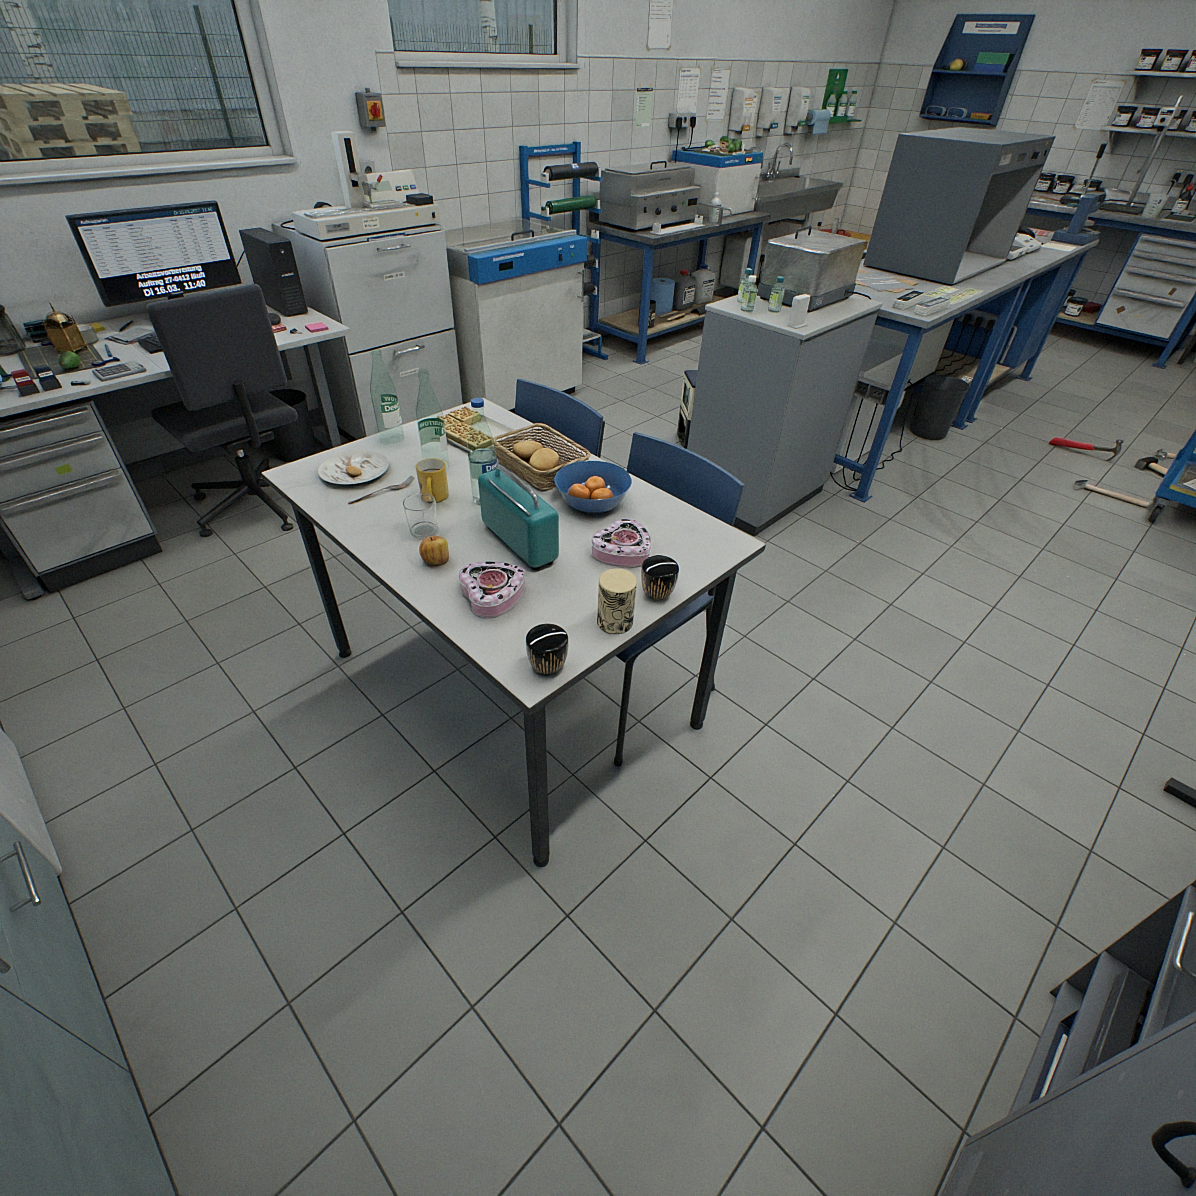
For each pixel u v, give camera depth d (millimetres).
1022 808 1957
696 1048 1462
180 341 2328
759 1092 1403
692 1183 1288
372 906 1679
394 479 1873
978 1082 1429
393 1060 1428
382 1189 1268
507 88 3561
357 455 1947
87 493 2461
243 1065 1413
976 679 2355
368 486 1840
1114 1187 762
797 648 2450
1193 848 1871
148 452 3179
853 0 5159
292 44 2816
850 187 6393
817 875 1777
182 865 1746
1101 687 2343
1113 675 2391
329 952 1592
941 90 5557
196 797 1901
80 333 2510
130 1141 1128
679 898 1718
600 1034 1477
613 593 1335
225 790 1922
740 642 2466
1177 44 4528
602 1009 1515
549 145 3902
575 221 4259
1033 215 5489
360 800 1910
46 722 2089
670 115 4410
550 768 2013
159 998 1505
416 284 3184
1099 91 4893
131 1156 1098
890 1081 1425
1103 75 4845
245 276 3111
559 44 3744
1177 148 4741
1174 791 1996
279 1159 1297
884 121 5952
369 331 3131
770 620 2566
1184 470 3314
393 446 2024
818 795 1968
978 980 1587
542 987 1547
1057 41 4939
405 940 1618
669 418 3931
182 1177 1272
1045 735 2169
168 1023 1468
